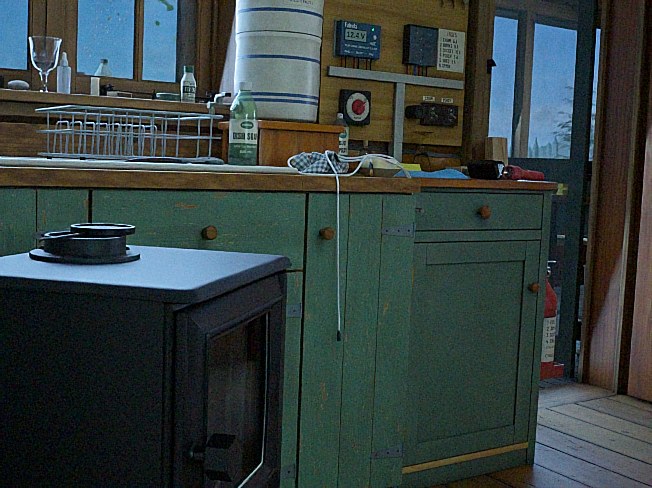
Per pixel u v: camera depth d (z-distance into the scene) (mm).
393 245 2102
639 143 3485
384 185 2057
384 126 2755
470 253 2447
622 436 2995
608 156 3600
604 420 3188
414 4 2773
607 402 3434
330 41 2613
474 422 2531
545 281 2627
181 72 4967
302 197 1947
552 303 2693
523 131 6465
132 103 2262
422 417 2418
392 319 2123
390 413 2150
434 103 2831
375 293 2087
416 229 2329
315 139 2238
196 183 1790
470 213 2431
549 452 2795
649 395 3418
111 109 1818
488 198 2463
